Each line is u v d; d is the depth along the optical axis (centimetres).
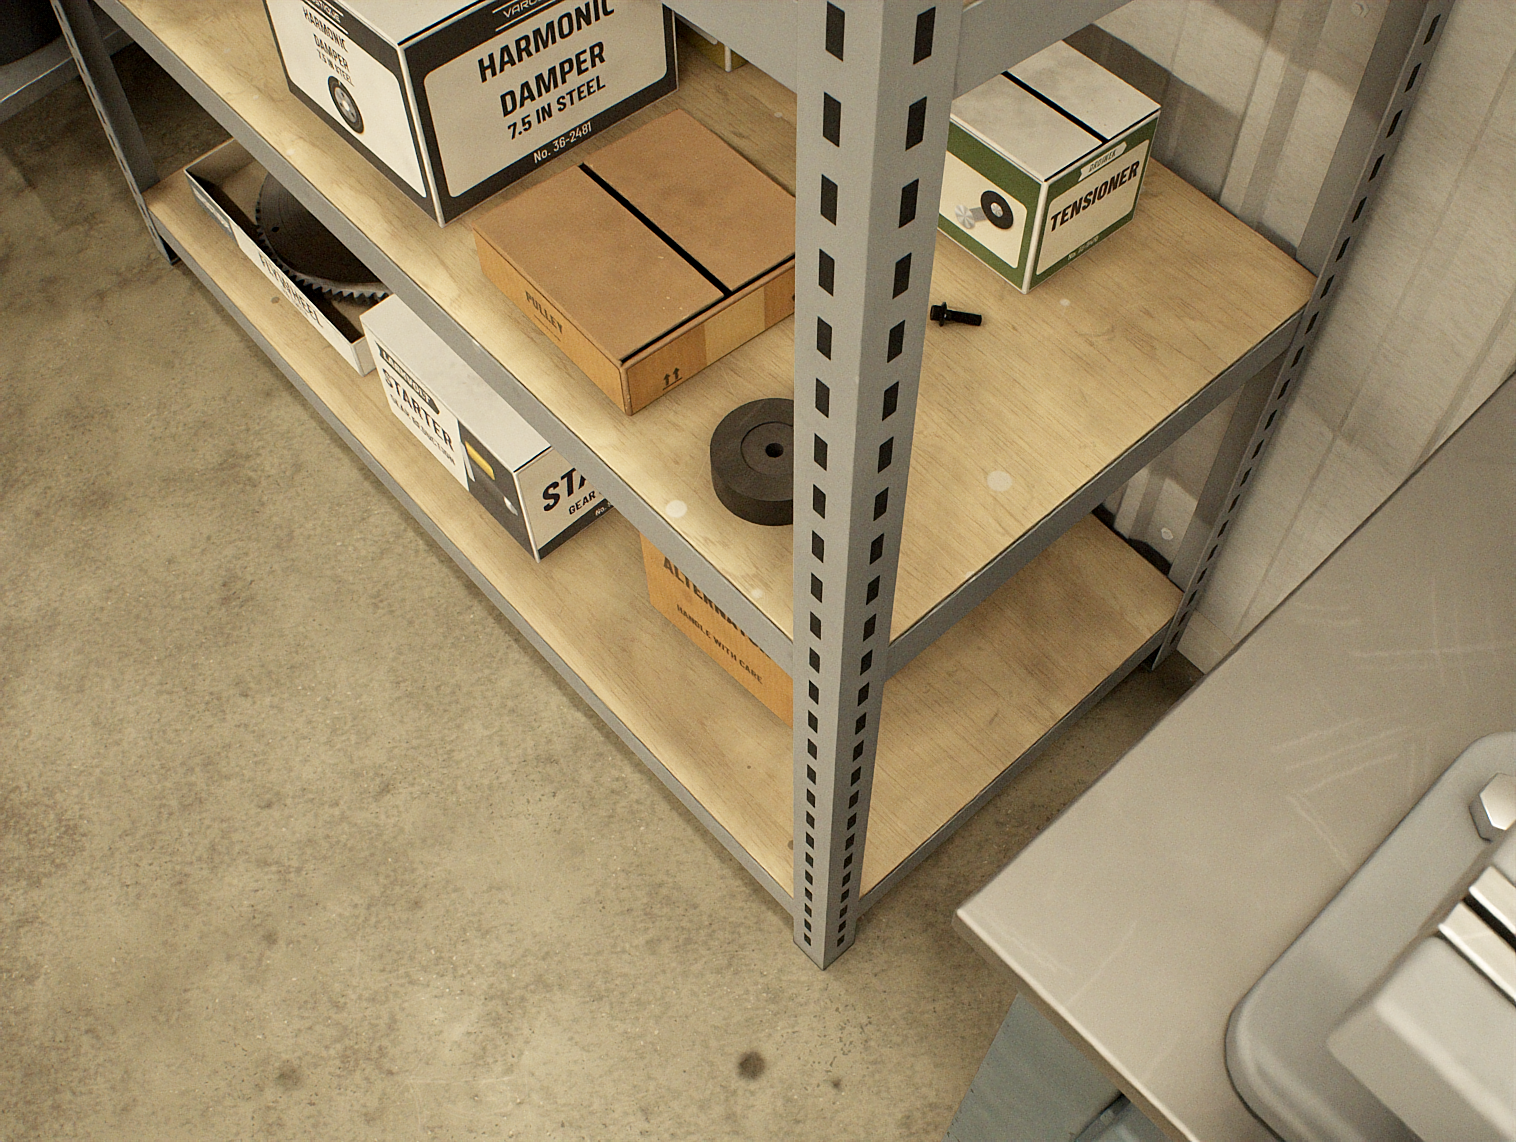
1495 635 39.7
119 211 168.5
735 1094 123.9
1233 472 120.2
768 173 100.0
